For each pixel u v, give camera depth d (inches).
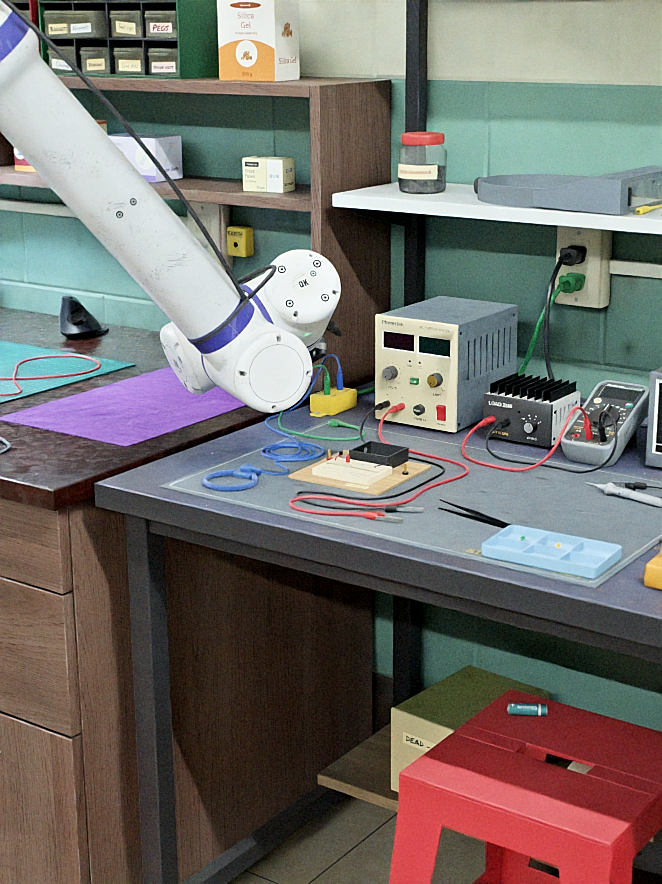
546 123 84.39
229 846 89.24
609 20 80.83
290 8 87.62
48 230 109.48
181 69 90.32
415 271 90.15
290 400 69.86
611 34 80.95
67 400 86.85
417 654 96.89
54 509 71.36
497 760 69.66
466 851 94.61
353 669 97.66
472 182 88.03
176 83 89.33
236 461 74.98
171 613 81.16
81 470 73.99
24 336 103.75
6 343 101.13
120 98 102.41
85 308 103.28
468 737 71.88
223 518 67.71
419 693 89.64
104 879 80.12
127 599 77.97
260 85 85.78
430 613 97.48
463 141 87.74
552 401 76.39
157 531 72.53
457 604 63.09
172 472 73.60
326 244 86.44
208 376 73.01
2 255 112.96
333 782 90.93
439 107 88.13
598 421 72.97
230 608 85.50
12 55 61.17
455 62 86.81
